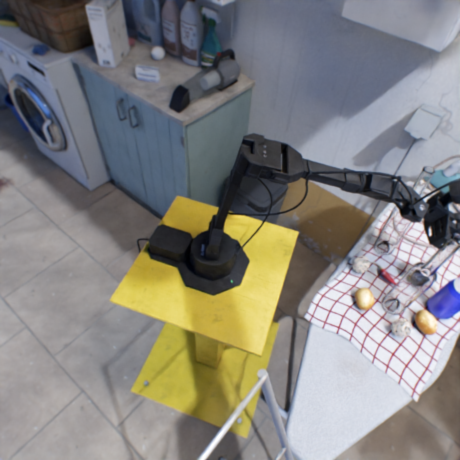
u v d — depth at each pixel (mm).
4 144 2526
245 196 1780
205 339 1394
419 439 1509
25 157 2456
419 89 1208
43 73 1672
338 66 1347
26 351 1632
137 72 1547
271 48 1490
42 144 2354
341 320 891
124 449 1416
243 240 1102
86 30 1709
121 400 1527
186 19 1540
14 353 1622
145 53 1735
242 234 1117
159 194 1959
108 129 1899
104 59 1598
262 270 1037
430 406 1596
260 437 1474
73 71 1745
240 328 919
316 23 1306
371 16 1036
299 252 2094
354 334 869
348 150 1537
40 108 1861
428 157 1325
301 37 1375
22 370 1579
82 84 1820
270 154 708
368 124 1405
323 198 1802
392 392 789
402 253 1040
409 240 1064
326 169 742
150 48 1772
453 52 1084
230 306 957
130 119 1612
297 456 705
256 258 1063
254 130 1840
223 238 999
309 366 814
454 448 1496
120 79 1567
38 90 1848
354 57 1288
